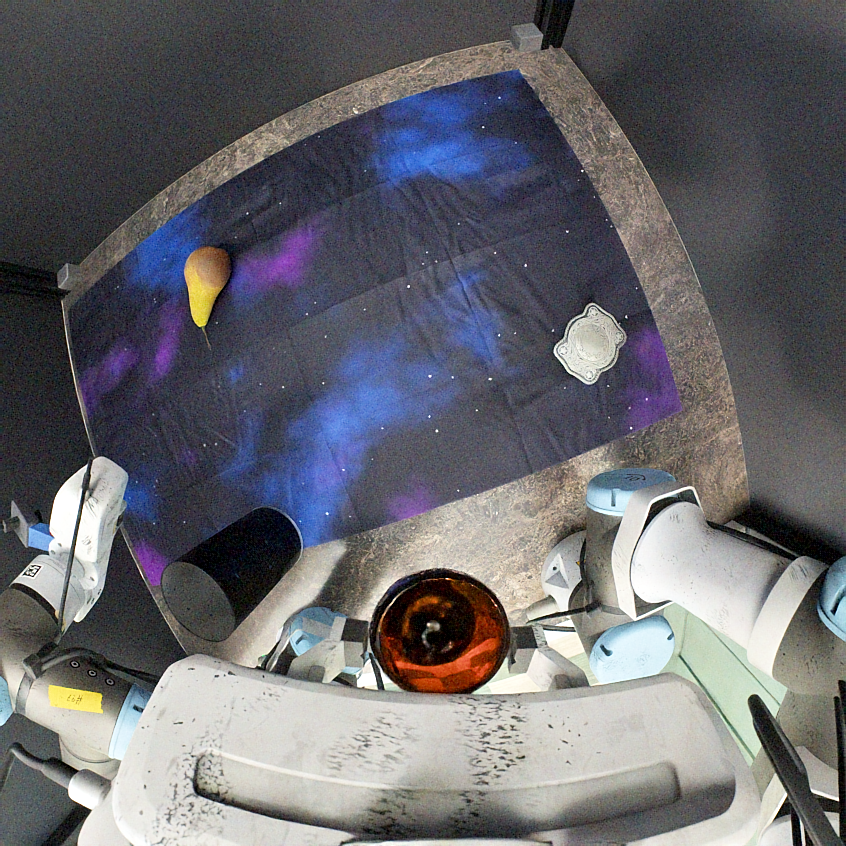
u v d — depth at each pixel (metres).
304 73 0.379
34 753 0.224
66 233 0.421
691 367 0.443
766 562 0.162
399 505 0.502
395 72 0.429
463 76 0.421
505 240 0.450
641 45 0.262
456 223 0.454
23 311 0.432
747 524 0.422
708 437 0.451
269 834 0.054
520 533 0.492
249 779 0.069
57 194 0.338
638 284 0.438
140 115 0.311
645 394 0.455
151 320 0.510
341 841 0.056
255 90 0.375
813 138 0.155
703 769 0.064
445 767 0.080
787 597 0.129
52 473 0.447
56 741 0.259
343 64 0.387
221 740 0.078
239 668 0.108
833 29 0.091
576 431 0.470
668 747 0.077
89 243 0.484
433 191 0.451
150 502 0.547
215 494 0.529
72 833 0.189
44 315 0.482
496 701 0.106
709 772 0.062
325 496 0.511
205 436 0.520
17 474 0.376
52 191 0.327
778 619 0.128
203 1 0.205
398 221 0.460
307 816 0.062
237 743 0.078
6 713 0.114
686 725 0.082
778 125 0.179
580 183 0.429
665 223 0.422
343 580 0.524
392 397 0.487
